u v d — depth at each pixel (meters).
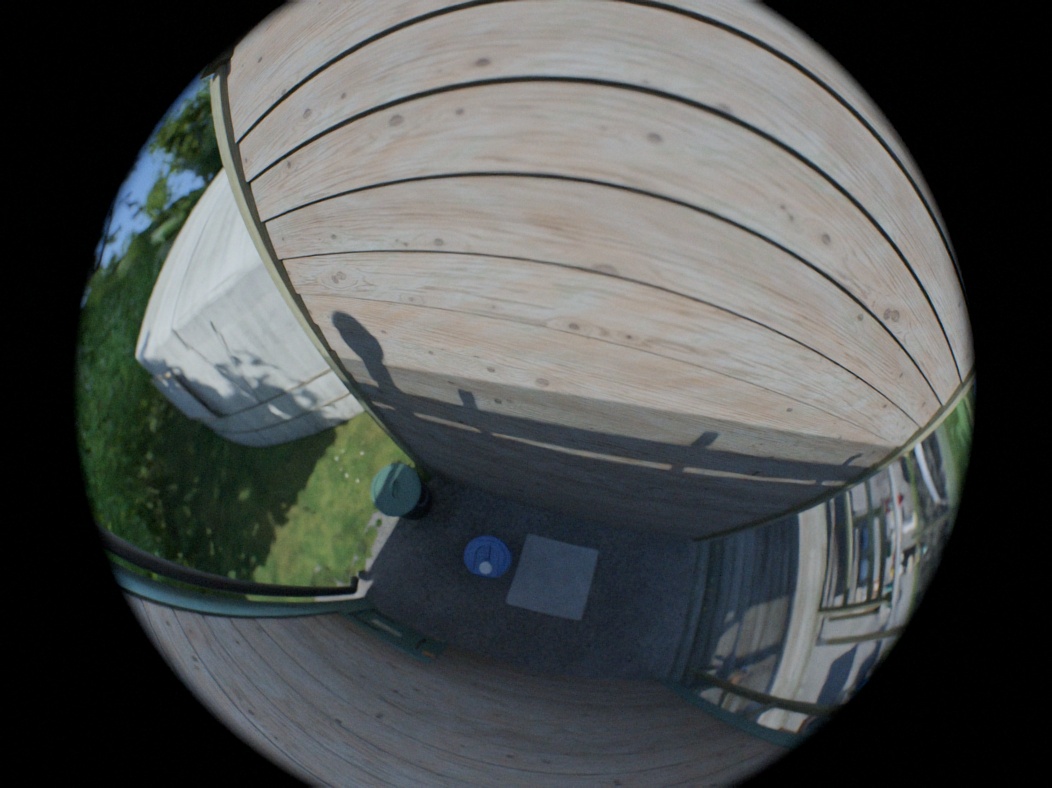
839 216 0.118
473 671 0.878
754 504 0.804
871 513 0.734
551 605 1.336
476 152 0.239
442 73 0.151
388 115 0.202
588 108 0.173
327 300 0.562
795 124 0.076
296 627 0.532
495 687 0.759
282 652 0.333
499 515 1.701
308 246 0.414
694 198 0.210
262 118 0.148
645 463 0.740
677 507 1.002
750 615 1.060
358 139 0.229
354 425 2.078
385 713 0.330
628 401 0.540
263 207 0.330
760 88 0.069
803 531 1.353
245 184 0.263
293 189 0.297
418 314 0.515
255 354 1.200
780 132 0.096
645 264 0.301
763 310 0.273
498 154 0.237
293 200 0.317
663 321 0.362
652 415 0.549
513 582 1.430
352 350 0.720
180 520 1.087
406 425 1.113
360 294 0.502
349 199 0.321
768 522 0.884
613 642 1.154
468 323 0.497
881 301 0.131
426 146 0.238
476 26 0.097
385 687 0.481
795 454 0.477
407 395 0.855
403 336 0.583
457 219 0.325
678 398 0.476
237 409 1.408
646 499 1.008
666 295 0.330
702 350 0.371
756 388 0.388
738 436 0.507
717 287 0.283
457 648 1.120
